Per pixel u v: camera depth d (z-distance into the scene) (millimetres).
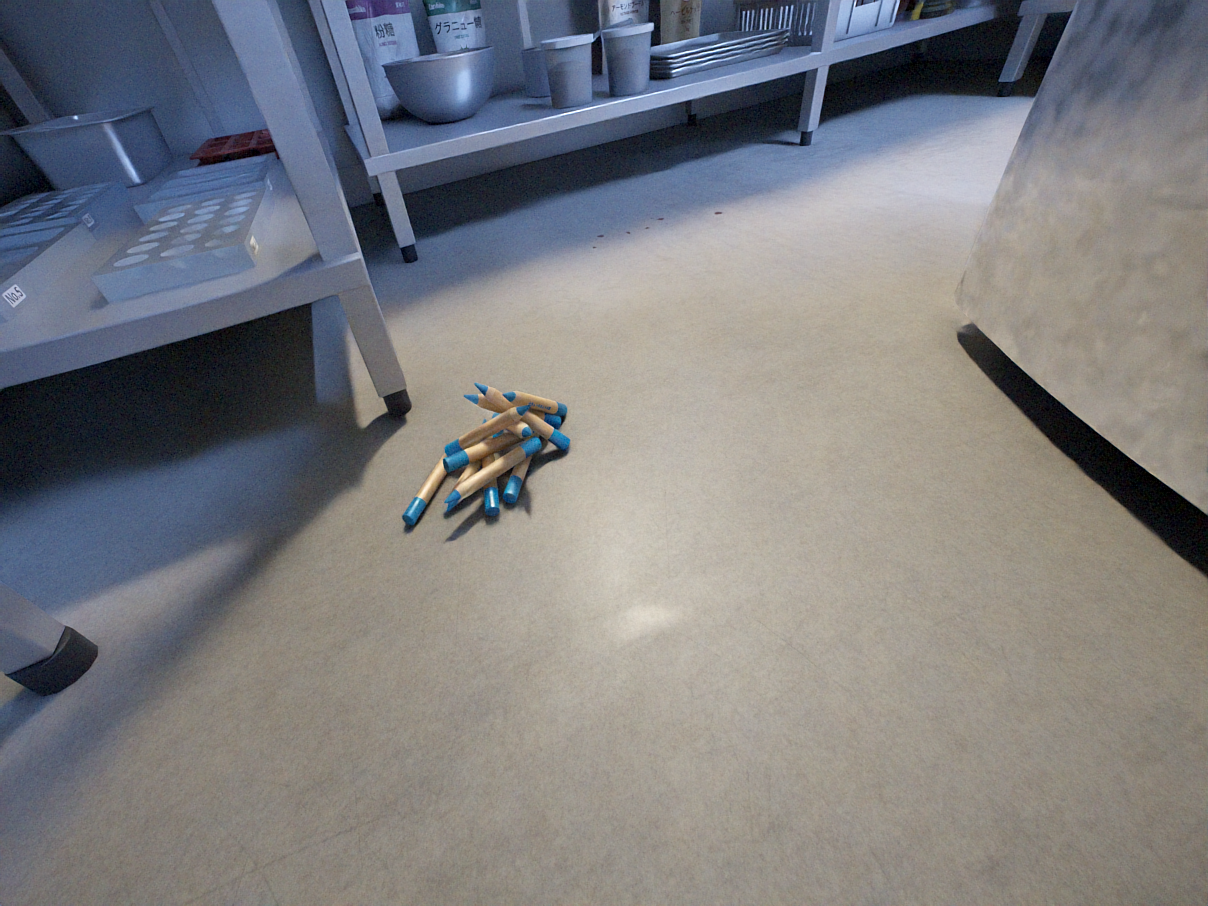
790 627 367
